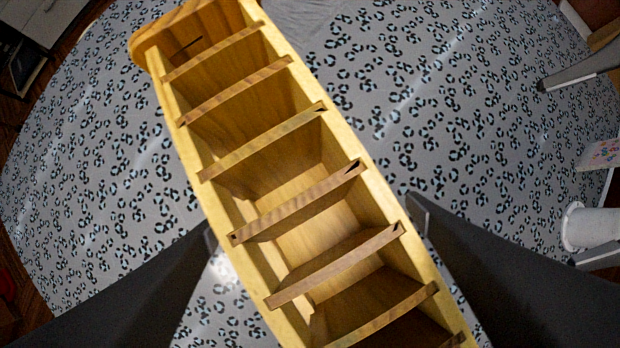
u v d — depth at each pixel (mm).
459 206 450
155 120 456
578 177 459
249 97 109
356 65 469
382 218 95
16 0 694
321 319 113
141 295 51
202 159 100
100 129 454
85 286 423
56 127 453
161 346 50
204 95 129
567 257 441
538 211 450
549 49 489
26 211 433
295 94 120
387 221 90
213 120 109
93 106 458
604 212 338
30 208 434
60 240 430
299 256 153
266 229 92
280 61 104
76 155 448
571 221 426
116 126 454
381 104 463
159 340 50
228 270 435
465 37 481
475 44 481
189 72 108
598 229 339
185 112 110
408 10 484
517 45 485
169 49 119
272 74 104
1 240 1102
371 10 482
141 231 438
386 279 119
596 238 343
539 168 459
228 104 105
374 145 457
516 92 473
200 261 83
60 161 446
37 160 445
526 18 495
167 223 440
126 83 463
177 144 98
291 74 104
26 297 1073
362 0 484
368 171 92
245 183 121
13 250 1101
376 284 121
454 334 77
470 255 59
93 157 448
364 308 98
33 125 453
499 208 450
